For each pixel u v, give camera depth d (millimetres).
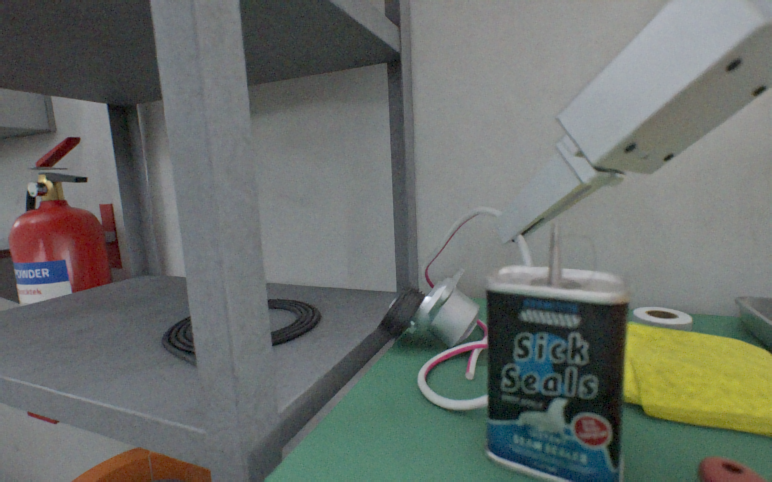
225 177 239
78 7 341
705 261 463
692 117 215
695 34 180
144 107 766
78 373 375
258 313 268
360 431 270
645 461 230
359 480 226
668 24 187
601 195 493
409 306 383
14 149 951
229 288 244
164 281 732
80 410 333
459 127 546
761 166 430
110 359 403
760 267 445
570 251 517
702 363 297
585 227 506
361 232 630
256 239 265
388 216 608
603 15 463
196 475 664
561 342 203
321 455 248
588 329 196
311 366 368
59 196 759
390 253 616
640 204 479
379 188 606
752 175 435
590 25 469
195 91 227
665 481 215
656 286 487
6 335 486
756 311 372
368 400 307
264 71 559
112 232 847
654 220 476
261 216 700
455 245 575
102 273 786
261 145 676
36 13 348
